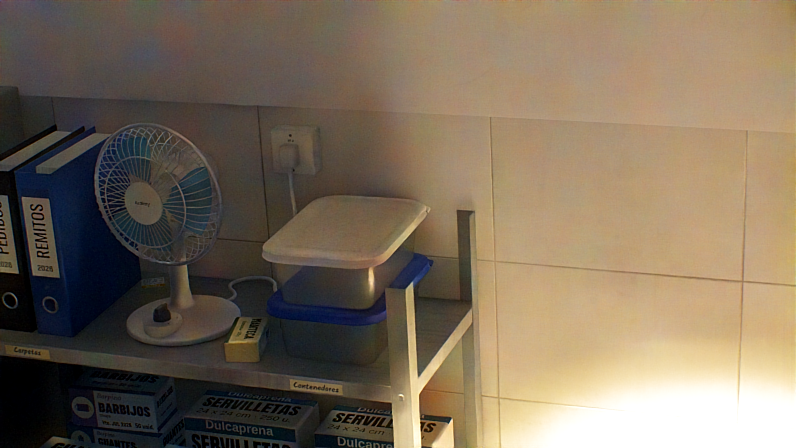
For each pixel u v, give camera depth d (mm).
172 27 2854
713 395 2747
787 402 2701
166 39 2868
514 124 2697
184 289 2766
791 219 2581
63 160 2774
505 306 2830
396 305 2453
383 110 2764
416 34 2690
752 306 2661
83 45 2936
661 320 2731
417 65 2710
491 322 2852
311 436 2957
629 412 2819
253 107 2866
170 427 3058
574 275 2760
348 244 2569
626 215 2684
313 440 2969
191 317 2752
